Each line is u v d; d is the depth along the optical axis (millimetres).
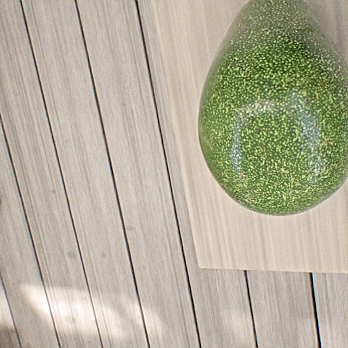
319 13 287
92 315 1529
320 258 329
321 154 218
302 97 216
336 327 1240
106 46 1256
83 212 1431
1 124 1455
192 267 1347
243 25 253
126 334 1501
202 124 240
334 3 283
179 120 339
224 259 356
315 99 216
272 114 215
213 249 357
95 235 1438
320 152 217
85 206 1422
